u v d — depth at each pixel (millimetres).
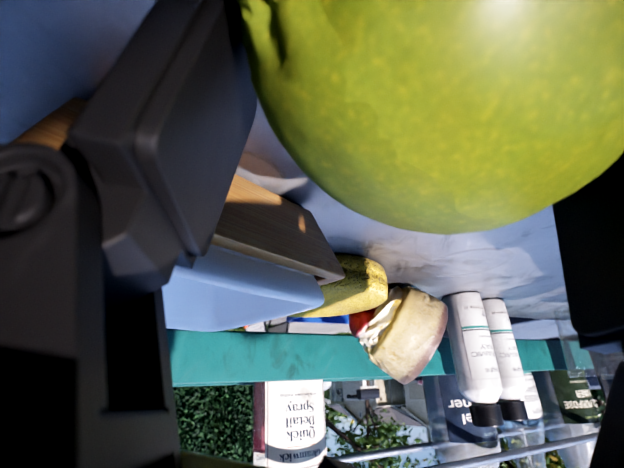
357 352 366
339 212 176
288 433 341
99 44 86
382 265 257
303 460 337
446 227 53
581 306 60
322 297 147
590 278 59
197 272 104
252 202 132
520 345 494
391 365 271
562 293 372
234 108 58
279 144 125
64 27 82
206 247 59
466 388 315
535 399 521
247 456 5651
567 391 560
